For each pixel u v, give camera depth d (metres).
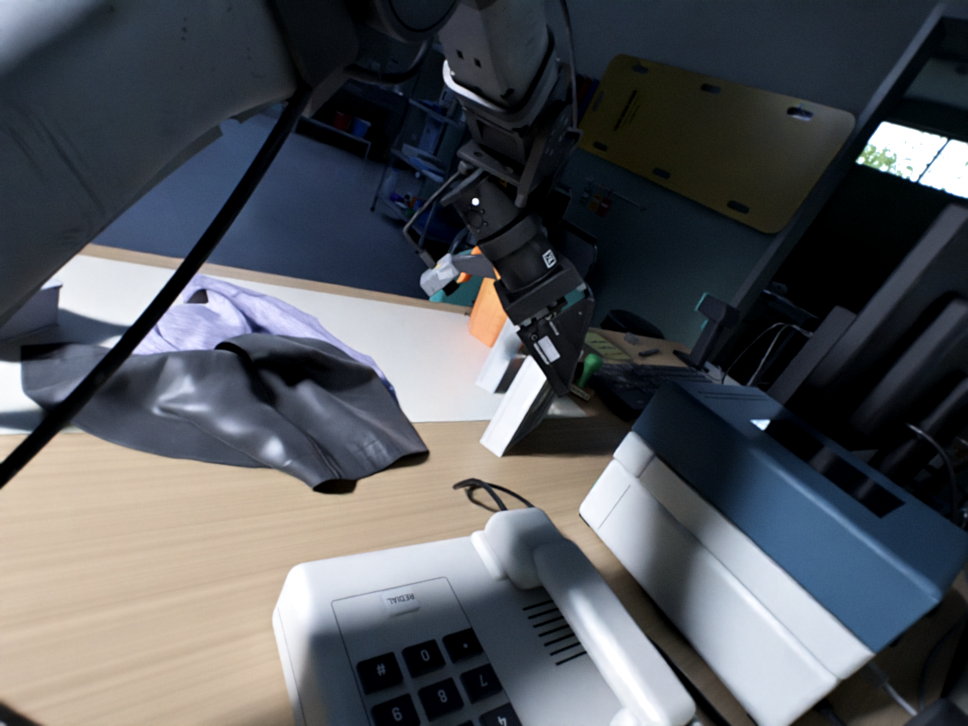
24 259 0.113
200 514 0.323
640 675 0.247
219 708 0.240
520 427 0.539
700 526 0.404
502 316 0.746
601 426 0.703
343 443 0.433
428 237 3.805
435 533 0.396
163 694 0.236
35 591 0.249
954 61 4.023
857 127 2.156
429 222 3.732
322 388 0.469
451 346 0.714
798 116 2.326
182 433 0.369
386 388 0.527
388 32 0.157
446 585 0.294
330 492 0.386
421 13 0.163
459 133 4.226
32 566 0.257
